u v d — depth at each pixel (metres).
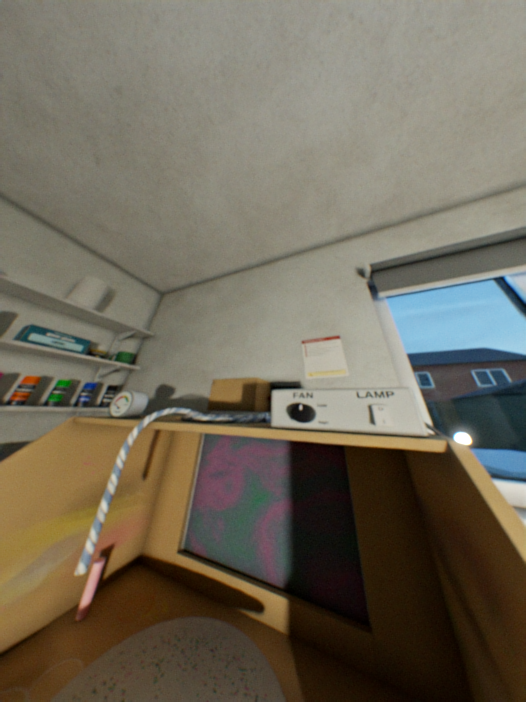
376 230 0.908
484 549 0.134
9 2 0.415
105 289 0.983
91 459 0.398
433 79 0.498
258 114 0.564
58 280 0.921
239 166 0.685
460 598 0.201
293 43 0.454
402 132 0.593
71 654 0.276
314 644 0.292
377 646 0.270
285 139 0.614
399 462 0.352
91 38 0.453
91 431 0.406
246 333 0.917
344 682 0.254
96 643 0.289
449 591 0.235
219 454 0.511
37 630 0.303
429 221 0.813
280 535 0.382
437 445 0.161
